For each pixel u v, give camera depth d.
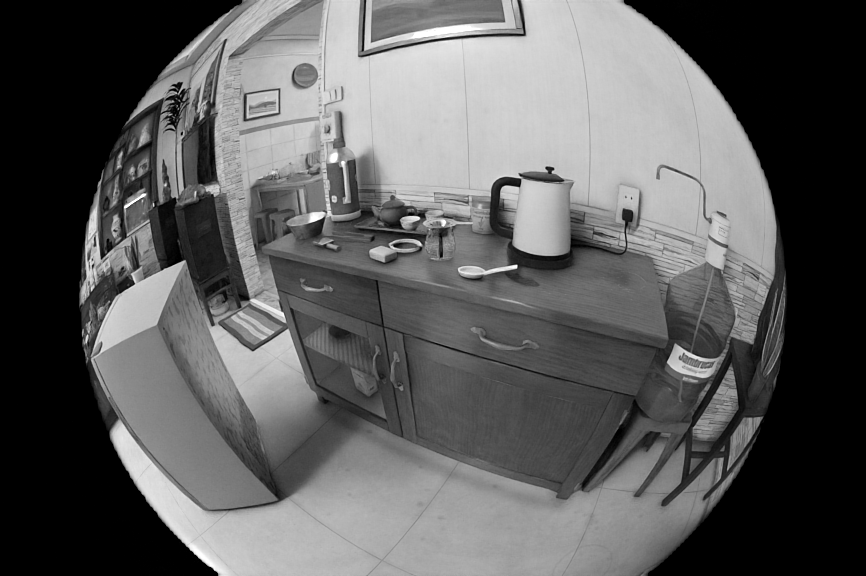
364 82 1.023
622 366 0.575
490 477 1.058
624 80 0.593
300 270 0.977
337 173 1.099
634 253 0.845
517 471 0.920
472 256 0.833
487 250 0.866
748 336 0.635
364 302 0.881
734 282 0.639
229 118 1.655
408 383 0.952
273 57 2.681
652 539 0.551
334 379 1.424
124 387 0.437
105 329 0.452
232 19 0.982
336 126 1.149
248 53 2.283
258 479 0.816
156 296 0.616
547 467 0.842
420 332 0.823
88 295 1.120
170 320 0.593
